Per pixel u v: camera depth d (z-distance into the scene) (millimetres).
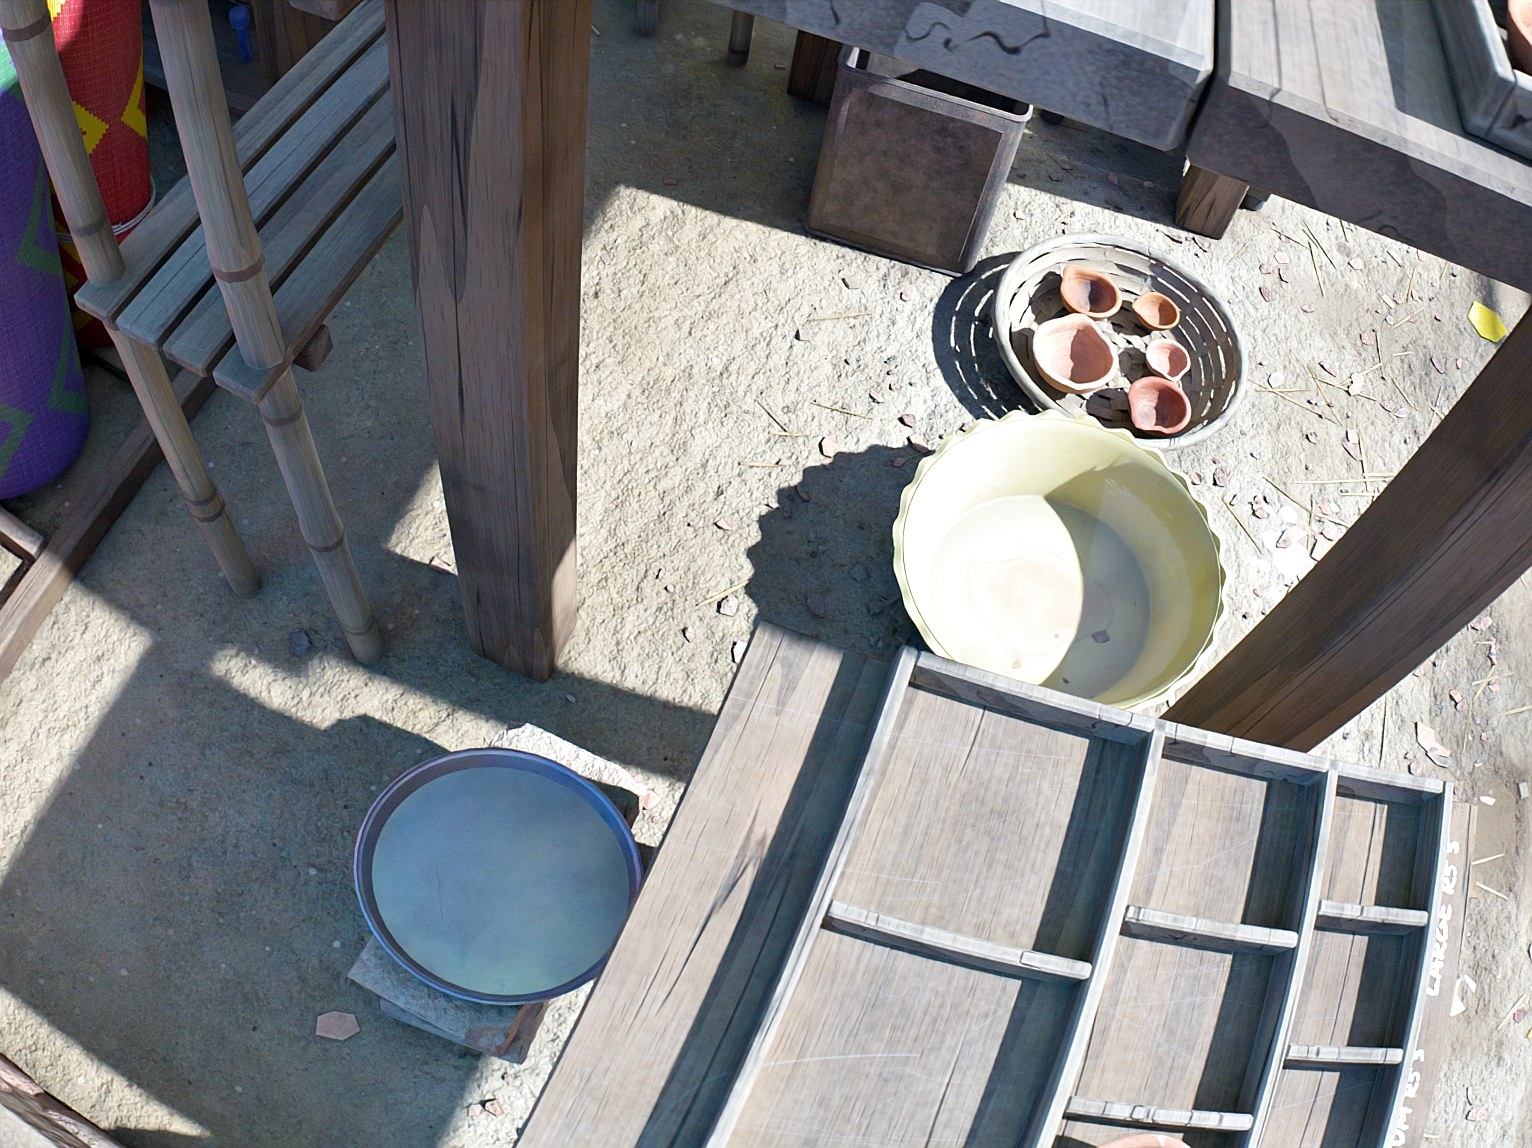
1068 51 315
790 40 1612
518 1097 639
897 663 485
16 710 787
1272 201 1491
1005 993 387
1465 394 480
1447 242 300
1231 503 1119
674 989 381
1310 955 392
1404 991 361
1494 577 458
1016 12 314
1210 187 1374
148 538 947
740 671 497
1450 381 1276
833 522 1070
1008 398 1198
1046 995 386
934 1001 384
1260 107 300
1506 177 284
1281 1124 325
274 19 1072
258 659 884
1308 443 1189
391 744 851
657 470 1091
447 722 875
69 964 631
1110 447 1050
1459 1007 679
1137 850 419
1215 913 413
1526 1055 618
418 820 678
